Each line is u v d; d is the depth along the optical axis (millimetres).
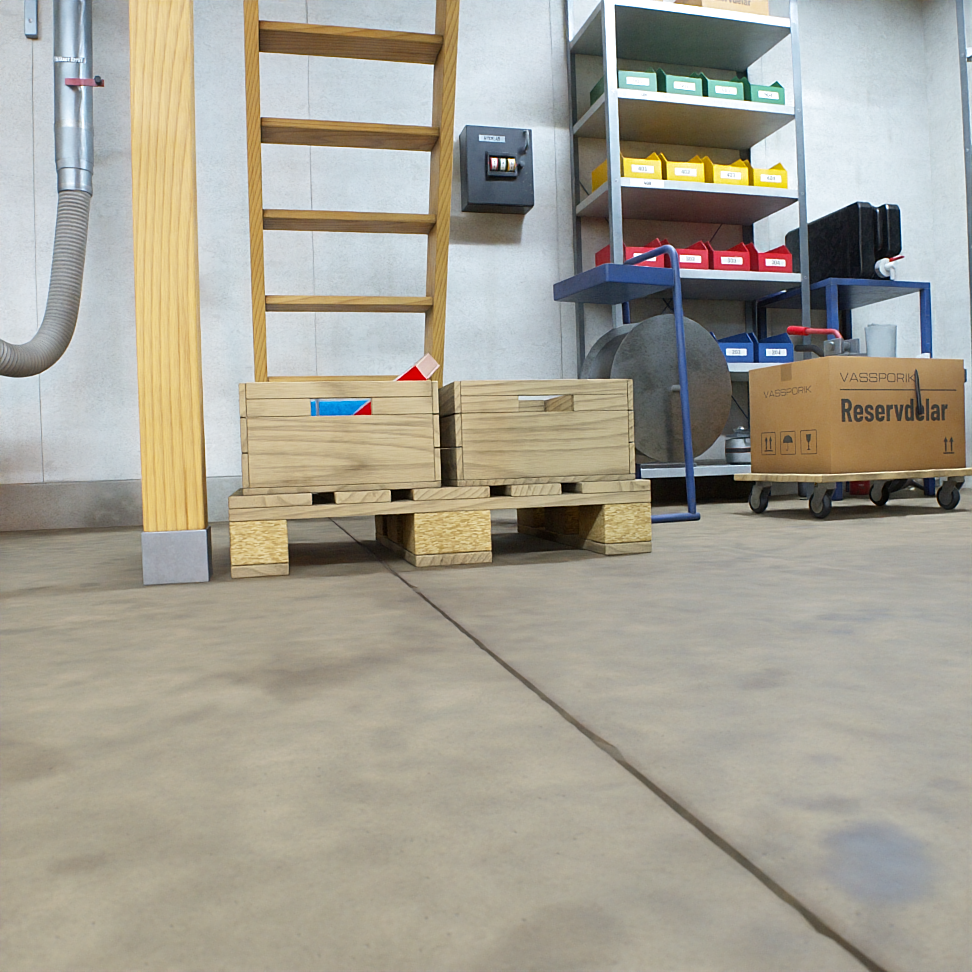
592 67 3366
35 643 953
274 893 379
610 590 1219
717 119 3185
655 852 409
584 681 731
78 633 1008
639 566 1469
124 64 2928
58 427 2907
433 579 1391
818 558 1490
